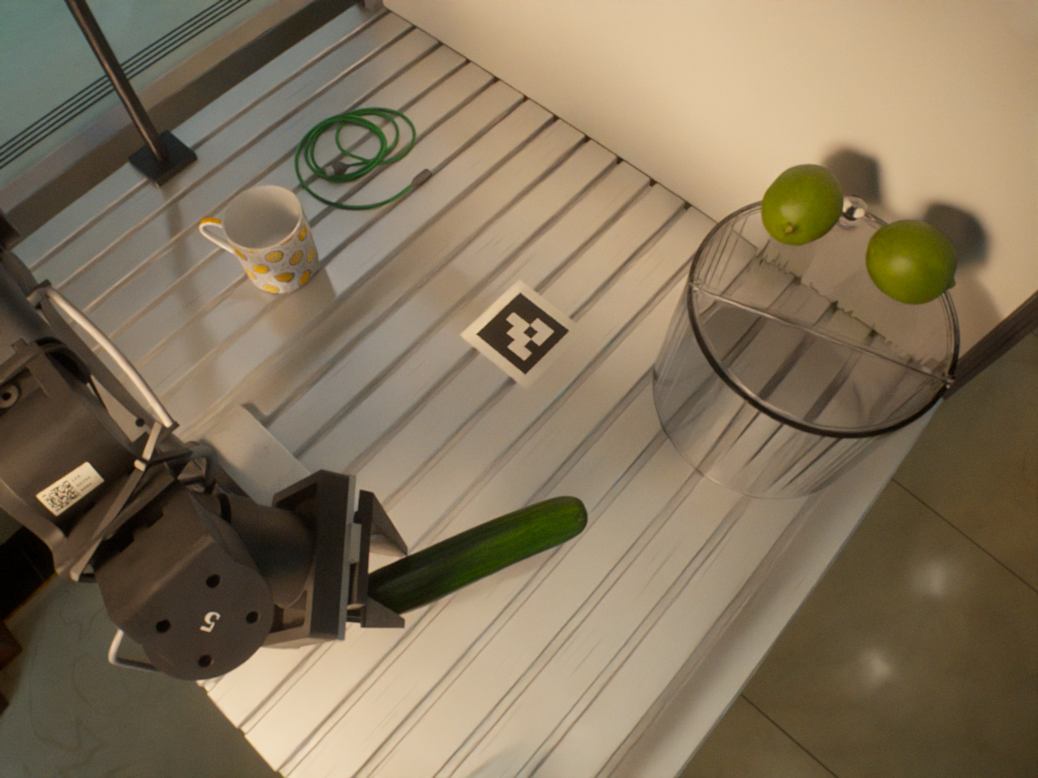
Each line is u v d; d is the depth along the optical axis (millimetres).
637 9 696
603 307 786
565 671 633
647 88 762
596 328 775
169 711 1426
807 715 1431
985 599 1524
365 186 853
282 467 699
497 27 858
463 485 703
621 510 693
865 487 703
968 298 658
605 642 643
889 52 550
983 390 1734
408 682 628
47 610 1504
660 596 660
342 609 430
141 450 392
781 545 691
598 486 703
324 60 942
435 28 943
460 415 733
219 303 800
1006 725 1416
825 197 561
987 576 1545
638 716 617
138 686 1445
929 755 1395
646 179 859
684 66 707
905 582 1541
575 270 805
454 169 864
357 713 617
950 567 1554
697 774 1387
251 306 784
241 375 750
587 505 695
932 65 533
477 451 717
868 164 637
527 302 787
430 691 626
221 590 331
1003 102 513
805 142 670
